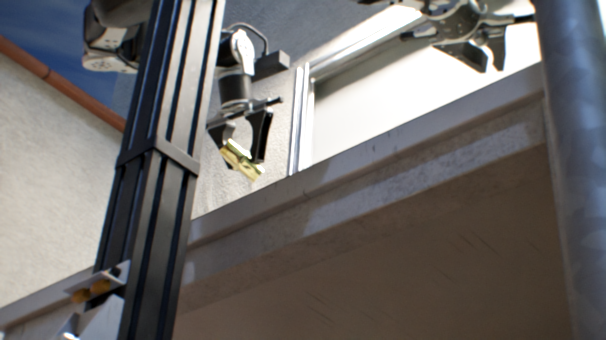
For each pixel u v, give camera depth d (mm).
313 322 1156
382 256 1018
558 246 982
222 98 1492
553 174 741
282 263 950
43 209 2349
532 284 1050
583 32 637
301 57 2344
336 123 1946
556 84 622
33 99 2458
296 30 2428
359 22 2247
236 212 988
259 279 979
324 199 917
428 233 975
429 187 828
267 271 965
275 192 960
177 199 893
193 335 1204
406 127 874
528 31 1698
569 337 1151
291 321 1157
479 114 817
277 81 2363
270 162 2204
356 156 902
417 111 1792
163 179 890
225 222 993
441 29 1073
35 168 2378
